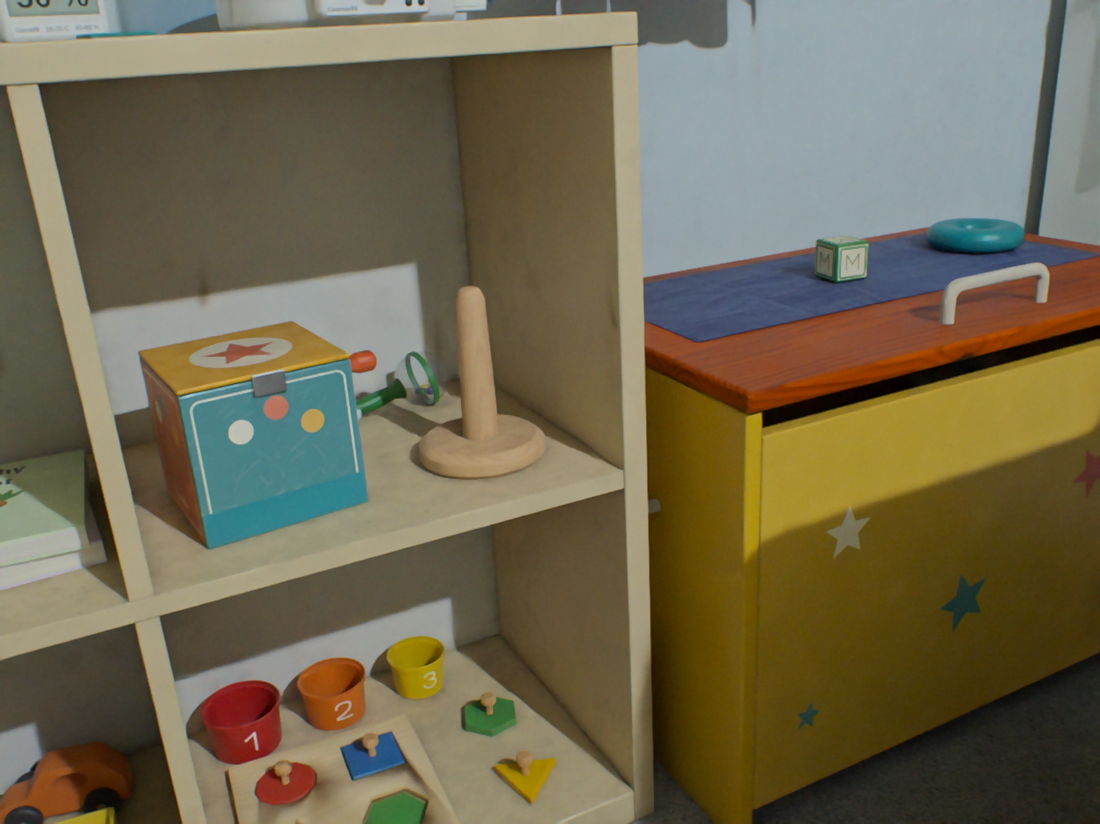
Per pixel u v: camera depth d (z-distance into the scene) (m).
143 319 0.910
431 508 0.776
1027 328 0.864
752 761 0.882
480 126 0.937
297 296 0.968
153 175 0.878
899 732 0.970
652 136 1.126
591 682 0.979
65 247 0.585
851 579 0.869
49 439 0.904
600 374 0.824
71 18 0.708
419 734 1.035
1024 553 0.975
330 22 0.673
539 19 0.673
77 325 0.601
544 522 1.001
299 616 1.073
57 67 0.554
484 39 0.659
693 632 0.902
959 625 0.962
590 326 0.822
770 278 1.069
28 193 0.839
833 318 0.916
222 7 0.702
